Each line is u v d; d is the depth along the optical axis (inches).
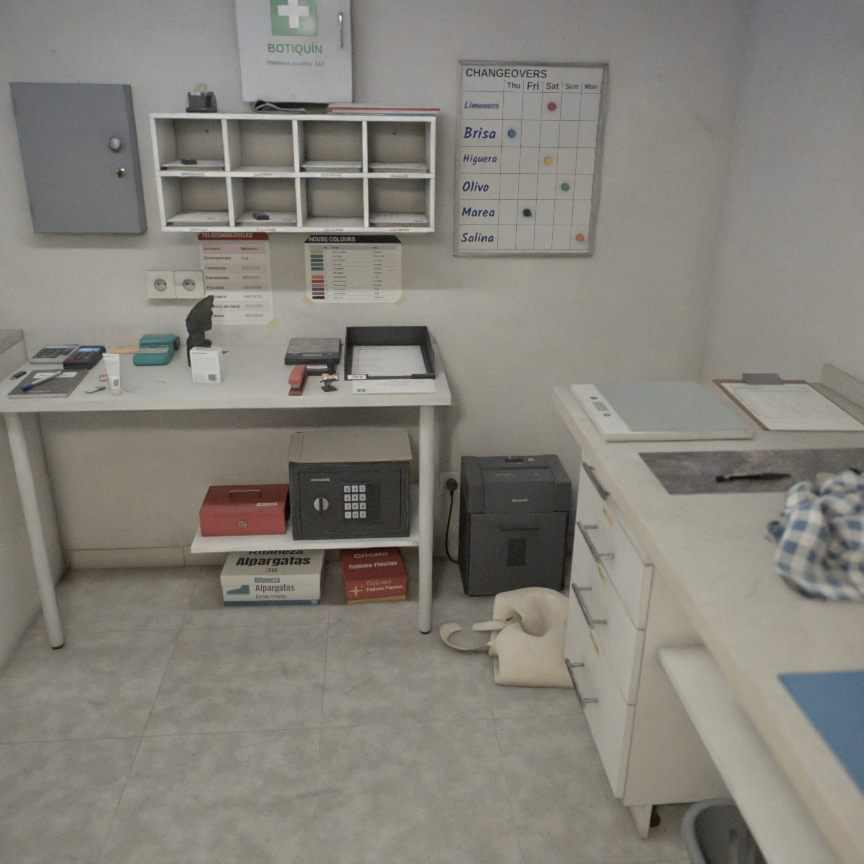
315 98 86.75
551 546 102.77
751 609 42.07
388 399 83.98
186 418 103.47
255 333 100.14
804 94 80.41
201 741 80.58
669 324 104.38
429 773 77.15
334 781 76.07
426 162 91.15
